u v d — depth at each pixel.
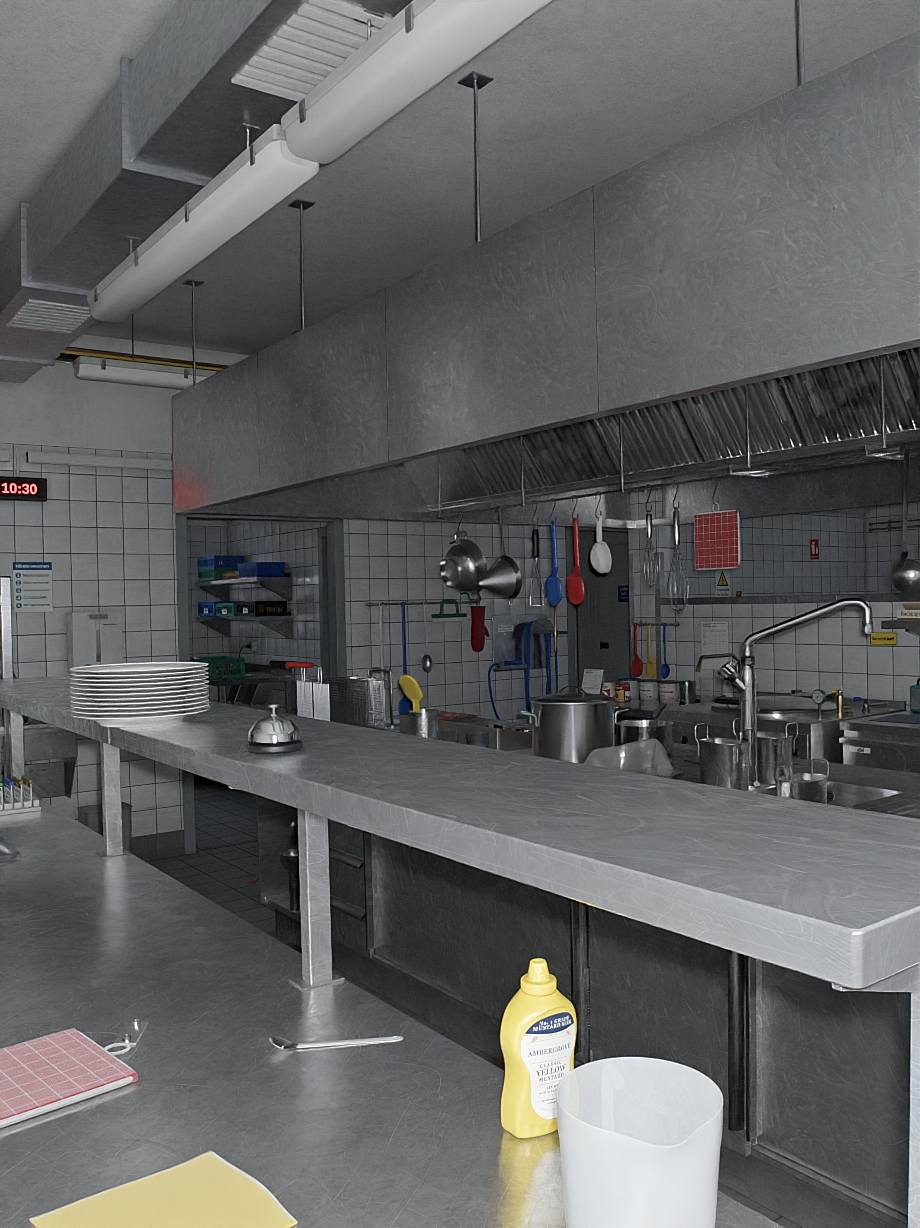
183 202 3.146
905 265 1.867
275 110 2.569
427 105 3.207
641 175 2.402
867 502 5.387
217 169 2.913
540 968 1.132
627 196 2.441
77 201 3.274
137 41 2.774
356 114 2.154
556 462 4.830
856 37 2.823
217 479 4.513
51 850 2.512
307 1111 1.182
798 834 0.921
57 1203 0.993
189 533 9.572
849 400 3.574
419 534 7.163
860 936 0.650
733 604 6.138
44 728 5.342
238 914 4.915
